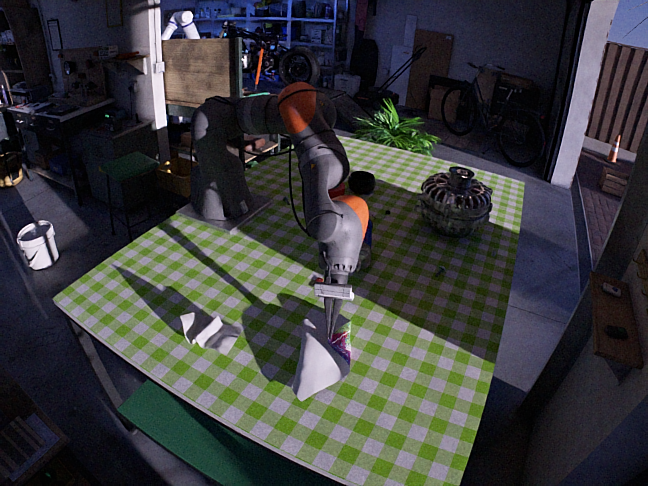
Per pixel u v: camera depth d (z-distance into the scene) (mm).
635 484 879
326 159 1064
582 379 1273
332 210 983
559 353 1523
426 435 840
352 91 6414
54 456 1010
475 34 5485
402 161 2168
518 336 2237
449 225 1461
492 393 1893
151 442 1568
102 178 3091
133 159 2692
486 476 1494
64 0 2973
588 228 3398
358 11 5990
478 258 1437
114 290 1191
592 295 1079
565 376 1510
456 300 1239
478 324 1150
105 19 2843
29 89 3353
